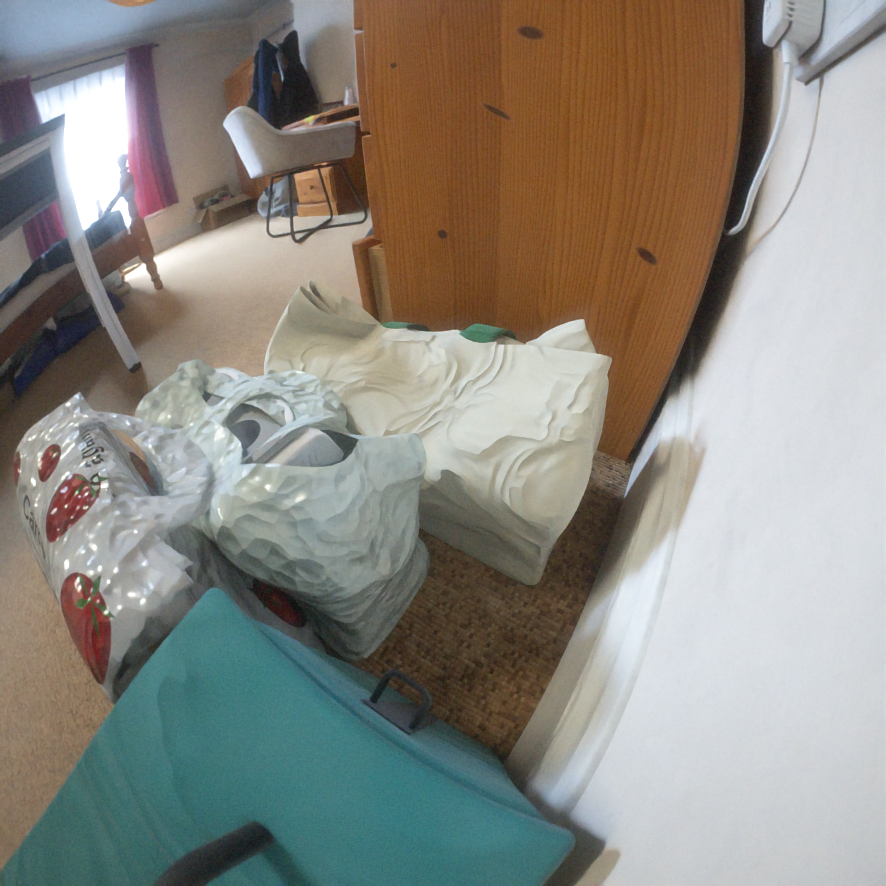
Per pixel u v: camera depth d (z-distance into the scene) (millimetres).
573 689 207
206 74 1603
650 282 313
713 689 89
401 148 335
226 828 51
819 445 87
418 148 327
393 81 268
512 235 358
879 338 52
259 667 101
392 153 345
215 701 89
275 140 1068
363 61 255
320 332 398
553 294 385
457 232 389
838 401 78
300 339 397
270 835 54
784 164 125
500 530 322
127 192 894
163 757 65
